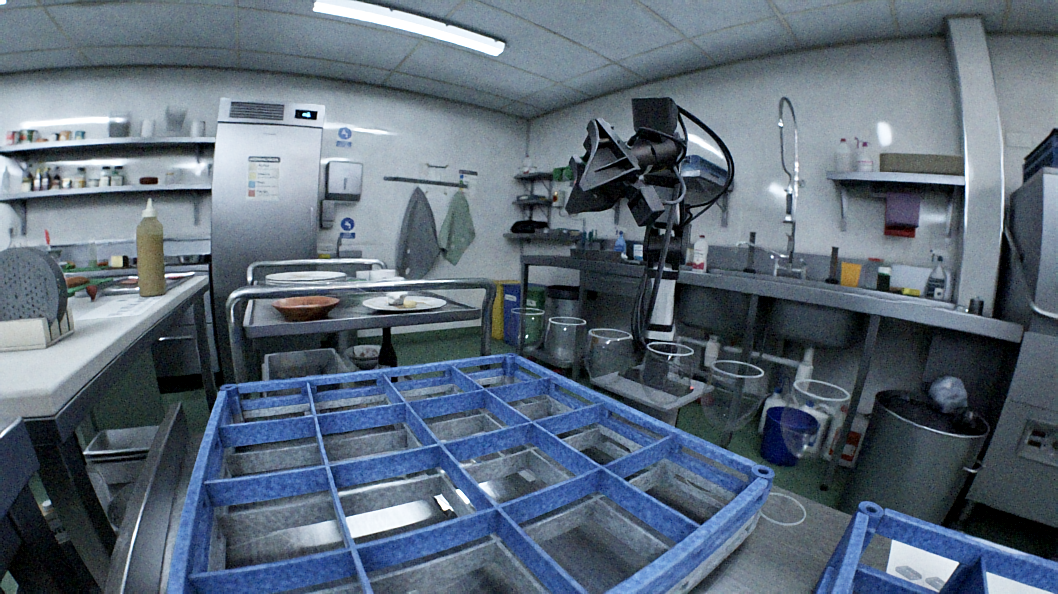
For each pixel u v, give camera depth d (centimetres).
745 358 165.8
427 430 41.4
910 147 133.4
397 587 24.8
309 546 30.4
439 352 335.5
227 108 179.1
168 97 196.3
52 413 19.0
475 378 67.7
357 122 292.5
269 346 225.1
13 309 24.7
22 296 25.4
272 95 245.2
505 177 391.9
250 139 192.7
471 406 53.9
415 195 335.0
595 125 46.0
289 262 127.6
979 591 11.6
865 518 21.9
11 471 11.9
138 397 127.4
